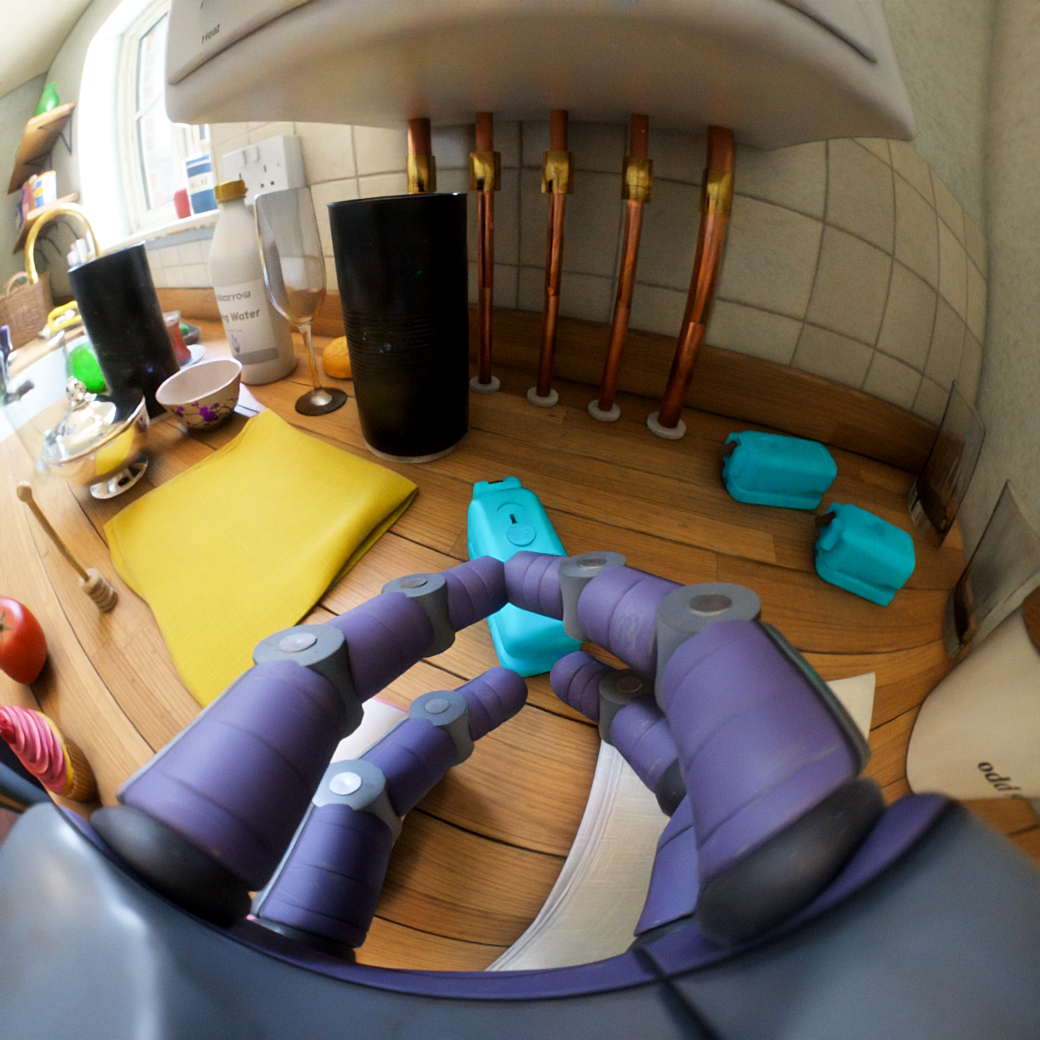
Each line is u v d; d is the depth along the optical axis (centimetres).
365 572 23.0
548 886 7.6
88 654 15.6
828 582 17.5
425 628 9.1
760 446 23.9
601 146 29.1
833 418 28.2
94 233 62.4
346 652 7.2
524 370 44.5
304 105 19.4
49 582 19.4
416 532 25.7
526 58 13.0
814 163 19.1
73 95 59.2
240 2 9.1
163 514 26.2
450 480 29.9
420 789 7.5
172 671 16.3
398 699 16.4
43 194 69.4
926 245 12.2
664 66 10.8
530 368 43.9
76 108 61.6
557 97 20.2
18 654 10.4
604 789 11.0
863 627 13.2
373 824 5.8
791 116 10.2
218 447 34.4
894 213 14.7
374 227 21.8
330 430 36.2
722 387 33.9
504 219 37.3
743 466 24.4
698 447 31.4
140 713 13.5
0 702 7.2
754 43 5.3
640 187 24.1
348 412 38.7
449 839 10.4
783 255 25.5
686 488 27.3
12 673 9.1
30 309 86.5
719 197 21.4
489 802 11.9
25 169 78.9
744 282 28.9
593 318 38.5
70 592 19.1
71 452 23.0
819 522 18.5
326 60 12.1
